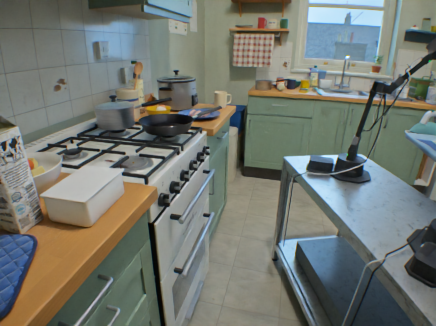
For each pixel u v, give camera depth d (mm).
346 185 1158
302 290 1320
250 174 2852
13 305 362
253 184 2711
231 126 2891
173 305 1028
